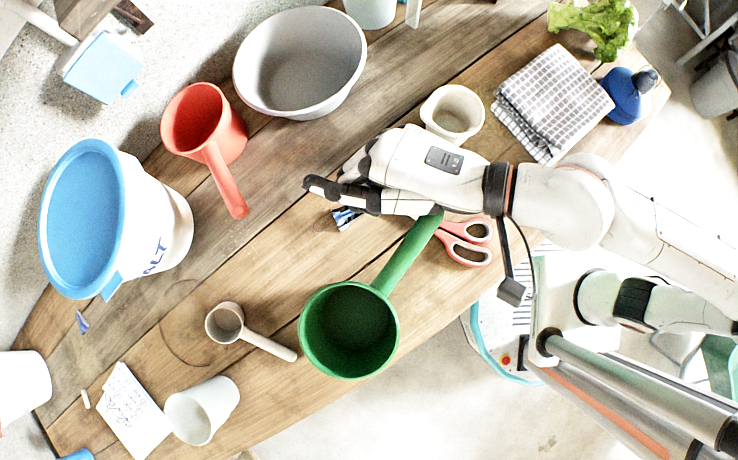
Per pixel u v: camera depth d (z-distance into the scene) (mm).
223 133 430
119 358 562
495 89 425
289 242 485
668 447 224
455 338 1185
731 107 618
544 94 349
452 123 430
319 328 440
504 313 916
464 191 284
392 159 303
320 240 474
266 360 479
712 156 850
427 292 432
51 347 617
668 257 177
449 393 1170
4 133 298
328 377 455
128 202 327
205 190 526
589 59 383
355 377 345
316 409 455
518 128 393
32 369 572
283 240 487
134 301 549
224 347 498
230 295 502
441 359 1191
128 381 525
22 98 285
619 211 199
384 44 471
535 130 360
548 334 645
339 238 467
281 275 484
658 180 974
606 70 373
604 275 571
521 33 416
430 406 1183
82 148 356
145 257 399
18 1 177
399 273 345
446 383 1177
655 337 932
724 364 449
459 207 294
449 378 1176
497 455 1086
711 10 617
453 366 1177
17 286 546
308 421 1297
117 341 556
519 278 912
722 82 598
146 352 537
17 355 561
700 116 874
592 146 381
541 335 655
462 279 422
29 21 207
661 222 182
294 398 465
